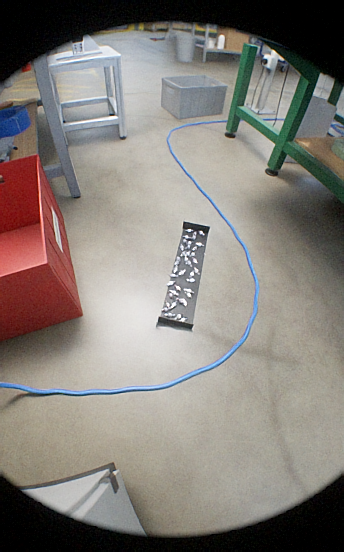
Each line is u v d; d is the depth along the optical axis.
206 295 0.802
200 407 0.610
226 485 0.508
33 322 0.652
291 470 0.525
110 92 1.424
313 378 0.663
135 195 1.074
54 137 0.783
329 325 0.763
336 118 1.493
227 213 1.041
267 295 0.816
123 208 1.020
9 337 0.668
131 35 4.928
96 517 0.220
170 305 0.770
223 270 0.865
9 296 0.519
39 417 0.567
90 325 0.719
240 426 0.587
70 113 1.591
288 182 1.221
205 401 0.619
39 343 0.676
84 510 0.214
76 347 0.679
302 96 0.874
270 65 1.470
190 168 1.225
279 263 0.900
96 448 0.540
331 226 1.047
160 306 0.769
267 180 1.213
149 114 1.609
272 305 0.795
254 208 1.073
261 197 1.124
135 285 0.808
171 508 0.474
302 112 0.943
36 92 1.921
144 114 1.605
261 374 0.666
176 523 0.452
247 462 0.538
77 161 1.215
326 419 0.598
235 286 0.829
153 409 0.601
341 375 0.669
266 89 1.663
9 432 0.536
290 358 0.695
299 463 0.535
